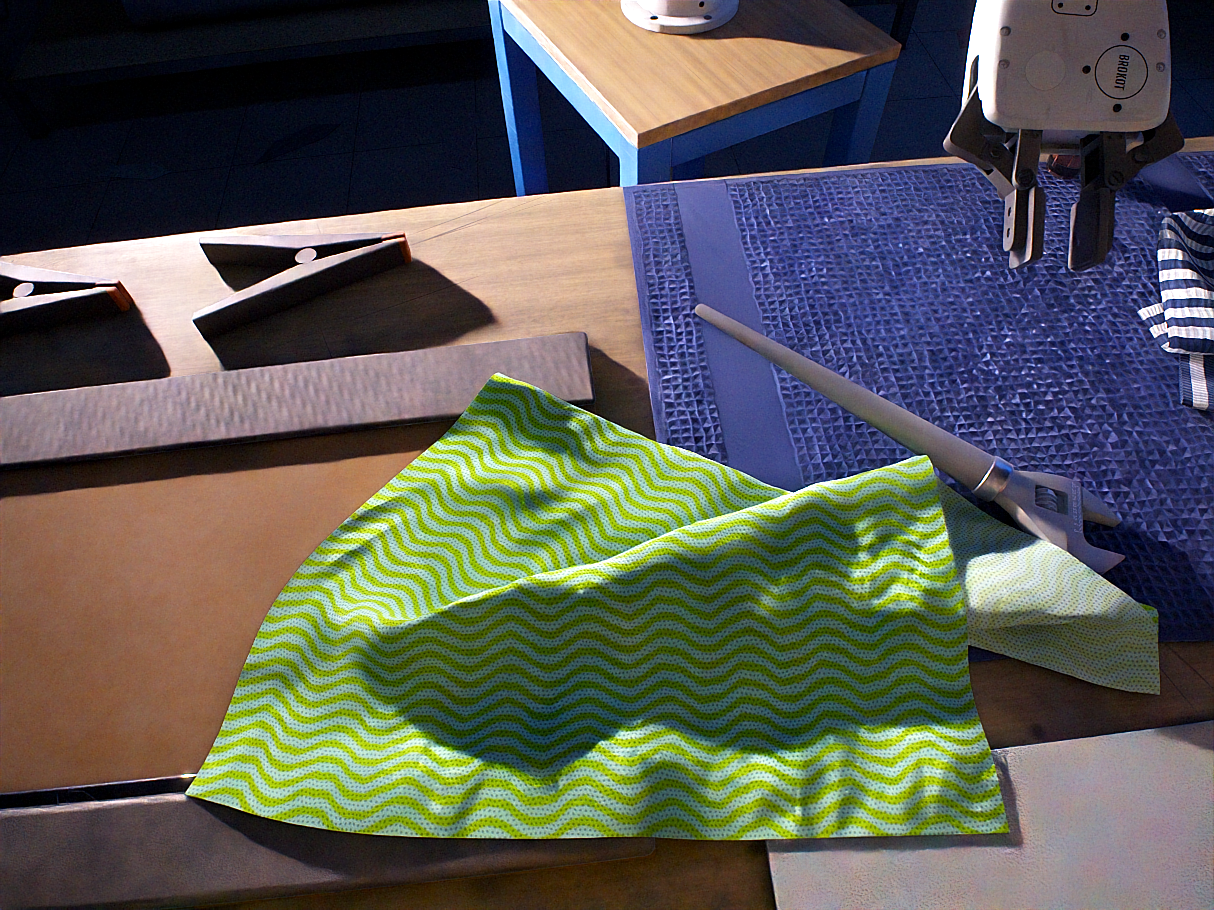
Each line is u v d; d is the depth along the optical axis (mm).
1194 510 444
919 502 432
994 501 452
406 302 561
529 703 395
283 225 612
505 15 882
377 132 2104
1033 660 397
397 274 577
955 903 339
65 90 2297
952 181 609
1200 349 492
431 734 386
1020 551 420
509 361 513
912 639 402
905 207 594
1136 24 404
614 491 456
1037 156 422
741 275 559
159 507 468
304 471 478
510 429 483
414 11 2107
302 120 2150
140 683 408
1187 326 500
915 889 343
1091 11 405
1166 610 412
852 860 351
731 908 347
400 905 352
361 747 382
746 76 748
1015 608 397
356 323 551
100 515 466
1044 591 398
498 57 961
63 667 414
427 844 352
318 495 469
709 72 753
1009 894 340
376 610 412
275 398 503
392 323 550
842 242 574
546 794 360
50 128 2189
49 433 494
